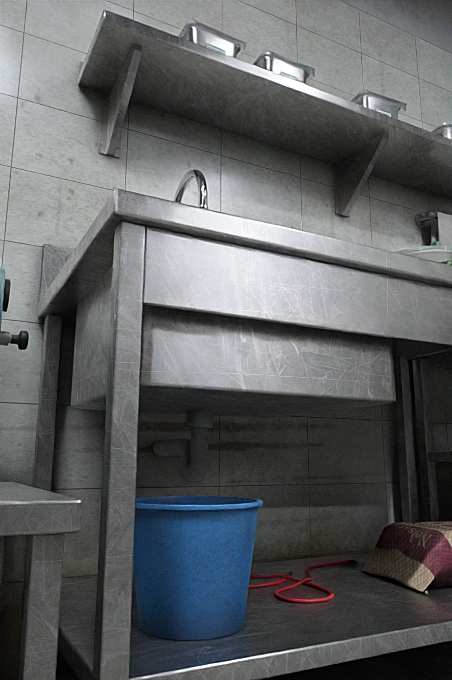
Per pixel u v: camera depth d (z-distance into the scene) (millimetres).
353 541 1685
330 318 955
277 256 927
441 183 2078
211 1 1828
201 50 1429
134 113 1612
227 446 1549
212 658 766
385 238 1997
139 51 1388
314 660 816
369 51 2151
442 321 1086
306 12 2028
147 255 817
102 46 1396
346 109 1643
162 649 803
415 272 1046
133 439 751
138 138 1603
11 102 1447
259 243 895
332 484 1689
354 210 1951
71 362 1392
